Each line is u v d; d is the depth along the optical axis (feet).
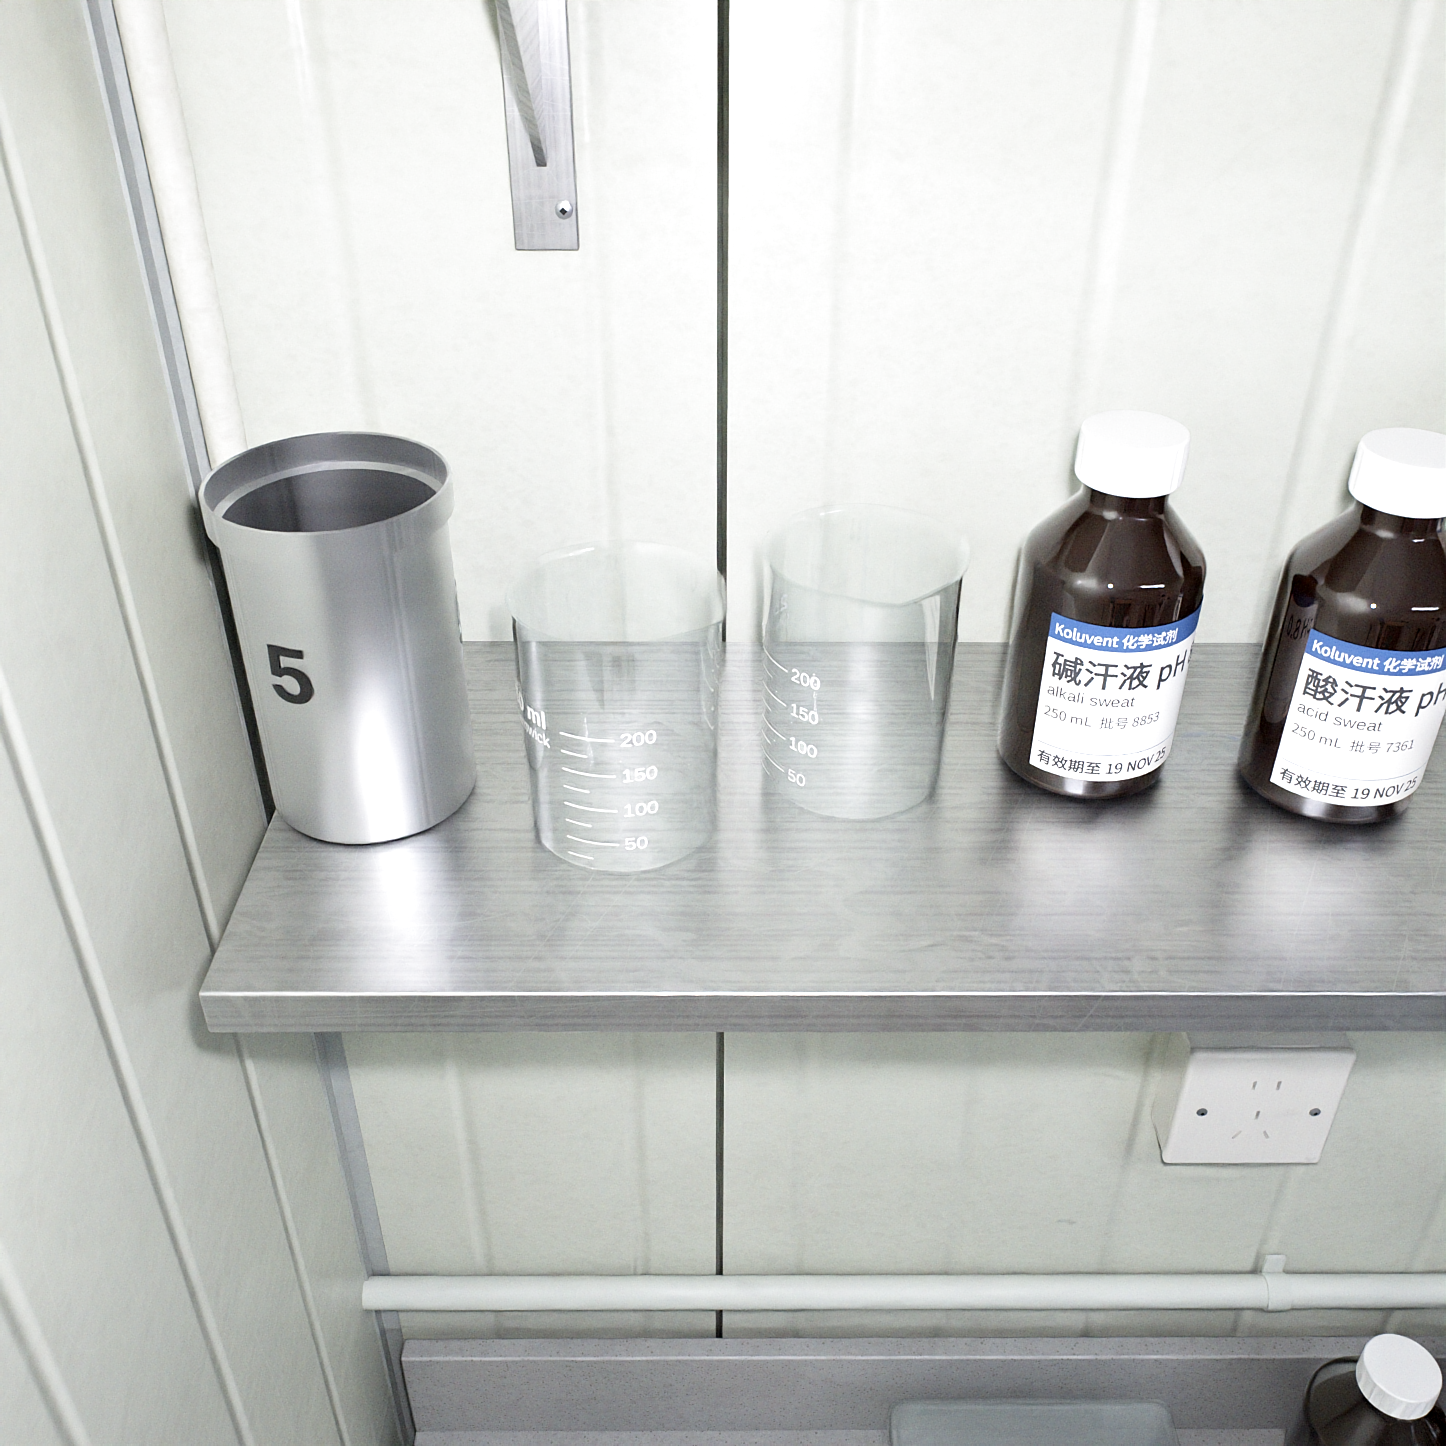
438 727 1.654
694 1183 2.769
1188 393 1.885
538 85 1.616
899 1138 2.700
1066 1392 2.966
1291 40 1.649
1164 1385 2.955
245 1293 2.142
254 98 1.676
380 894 1.615
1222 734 1.891
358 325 1.829
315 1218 2.515
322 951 1.538
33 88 1.474
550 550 2.007
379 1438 2.995
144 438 1.760
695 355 1.852
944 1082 2.616
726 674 2.005
